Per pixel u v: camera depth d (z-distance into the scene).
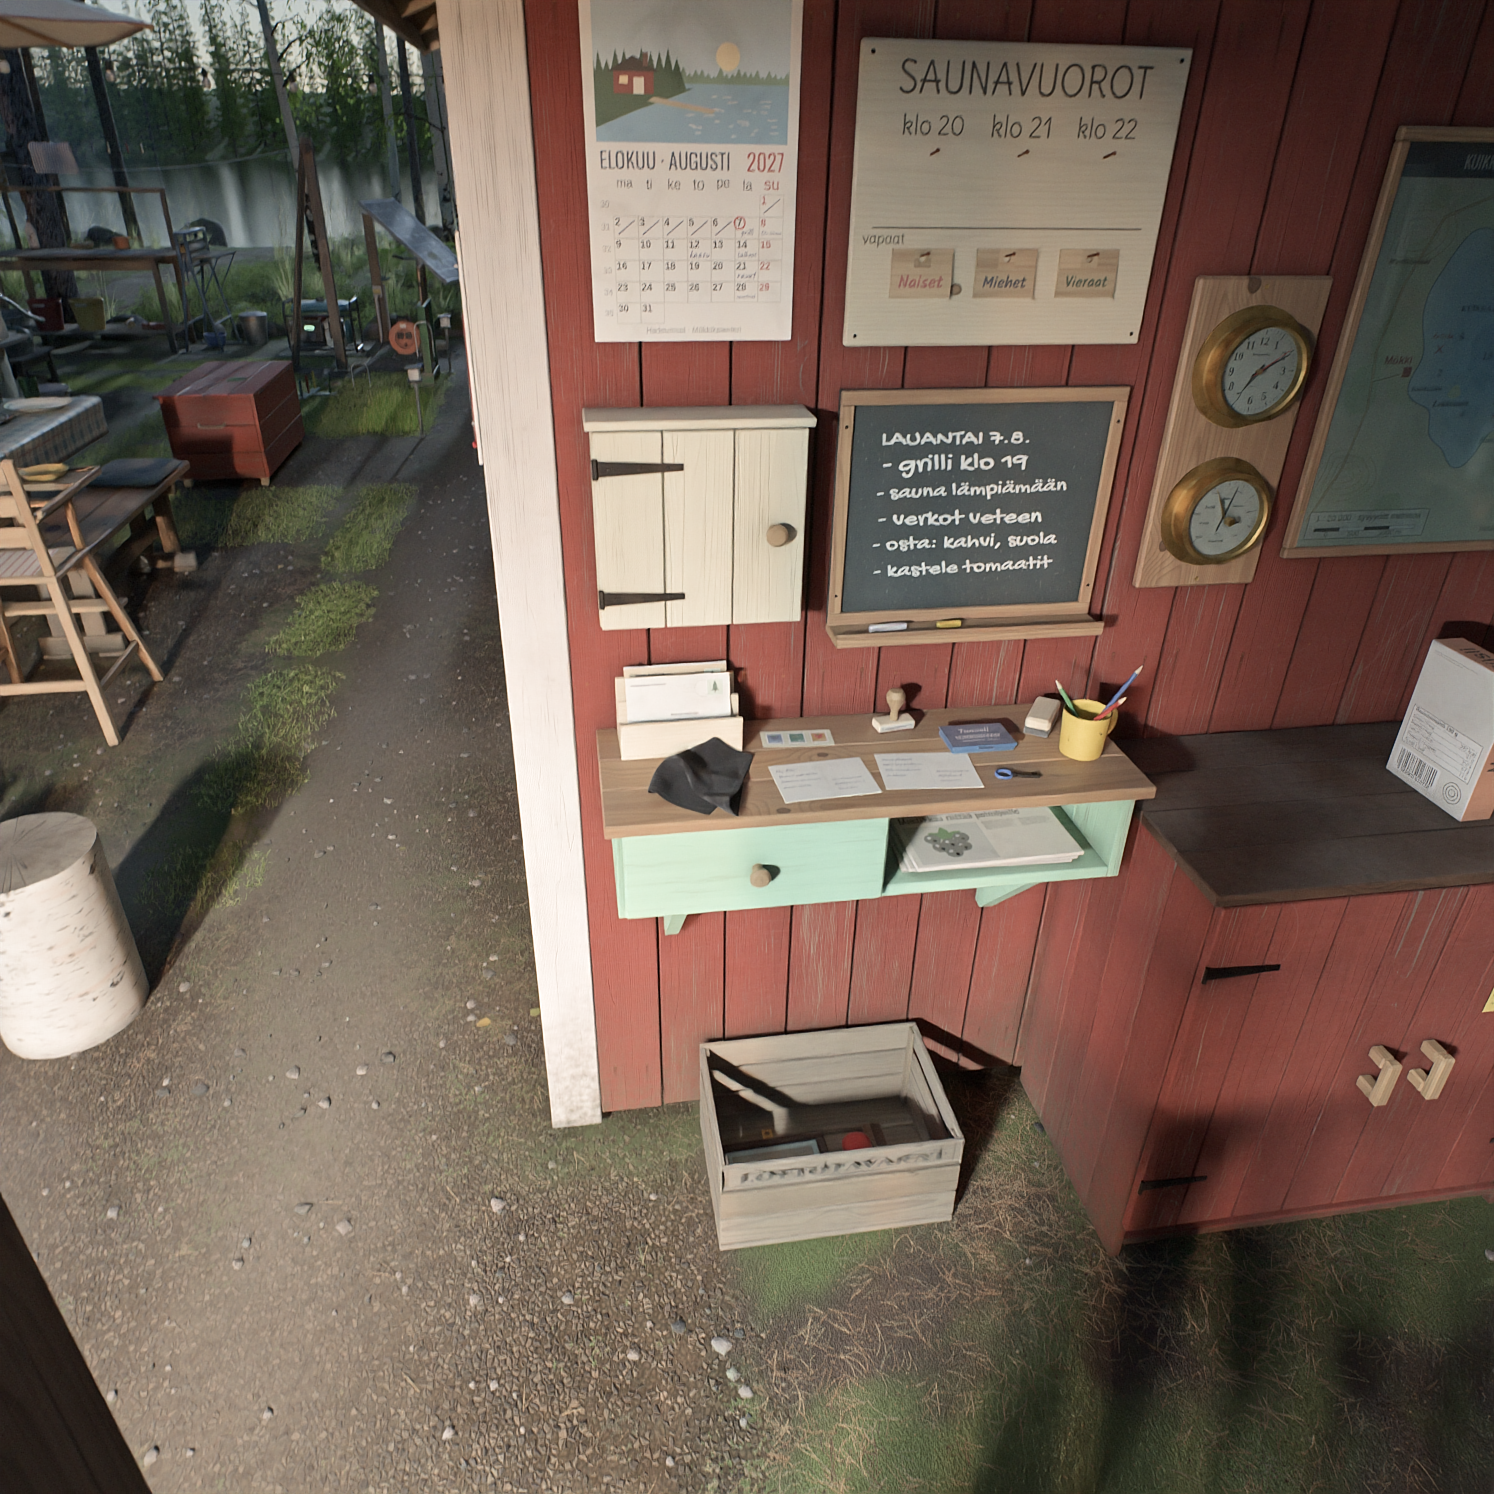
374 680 3.963
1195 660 1.848
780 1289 1.870
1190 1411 1.698
